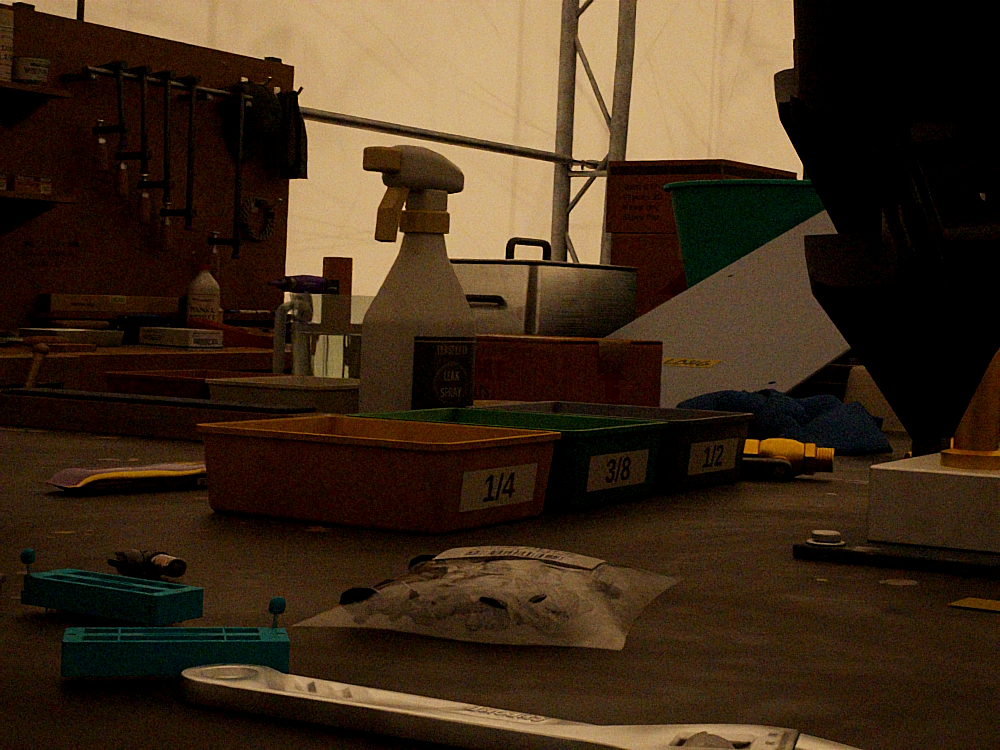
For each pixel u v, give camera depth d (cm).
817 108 42.7
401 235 646.0
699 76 859.8
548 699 52.1
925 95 40.8
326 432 103.3
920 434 45.3
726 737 43.6
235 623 62.6
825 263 39.9
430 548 83.0
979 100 41.0
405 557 79.9
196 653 52.2
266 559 77.9
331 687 49.7
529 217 725.5
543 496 95.9
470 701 51.6
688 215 254.5
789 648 61.2
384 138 633.2
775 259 217.8
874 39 40.3
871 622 66.9
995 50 40.4
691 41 849.9
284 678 50.6
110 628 53.7
